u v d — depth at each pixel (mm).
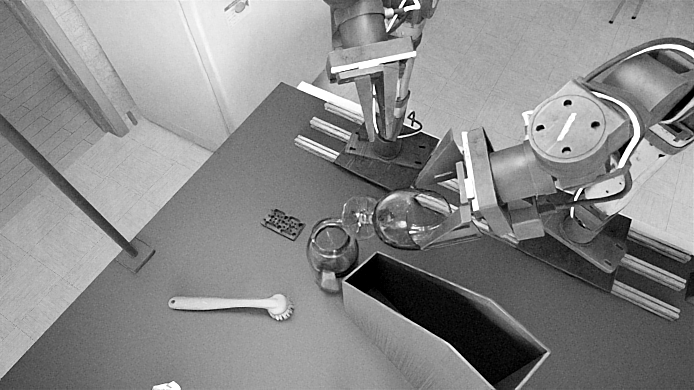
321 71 2183
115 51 1790
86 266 1786
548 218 896
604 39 2428
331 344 811
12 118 2257
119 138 2156
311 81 2136
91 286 889
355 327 826
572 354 786
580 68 2310
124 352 816
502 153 446
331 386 771
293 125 1106
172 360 805
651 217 1817
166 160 2070
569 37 2447
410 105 2207
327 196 987
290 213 967
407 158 992
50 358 814
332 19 2264
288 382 777
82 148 2129
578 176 383
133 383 785
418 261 894
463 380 524
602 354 784
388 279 771
